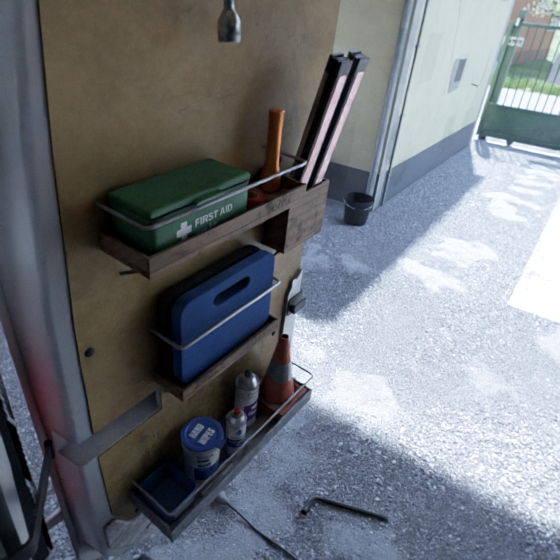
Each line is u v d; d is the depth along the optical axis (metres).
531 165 6.708
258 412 1.374
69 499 1.058
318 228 1.169
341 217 4.610
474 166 6.455
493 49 6.469
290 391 1.358
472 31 5.353
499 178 6.068
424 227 4.553
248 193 0.887
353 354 2.849
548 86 13.020
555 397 2.651
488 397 2.616
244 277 0.975
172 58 0.685
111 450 0.977
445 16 4.460
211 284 0.905
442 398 2.583
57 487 1.017
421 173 5.790
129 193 0.680
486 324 3.225
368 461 2.194
